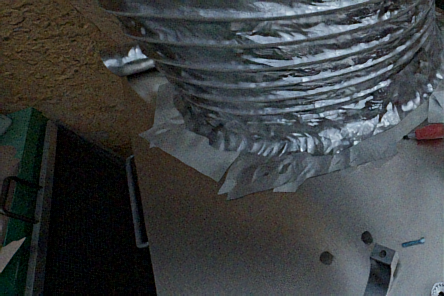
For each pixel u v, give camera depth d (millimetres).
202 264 369
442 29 865
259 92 446
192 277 358
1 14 634
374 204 436
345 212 425
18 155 600
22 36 672
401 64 565
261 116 484
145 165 483
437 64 694
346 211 427
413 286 354
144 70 673
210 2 339
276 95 451
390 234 402
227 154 502
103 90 830
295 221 414
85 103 816
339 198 442
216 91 447
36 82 726
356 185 460
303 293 347
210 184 458
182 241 391
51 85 748
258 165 485
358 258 378
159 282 353
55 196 633
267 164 487
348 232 403
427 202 440
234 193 445
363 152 510
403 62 566
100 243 661
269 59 407
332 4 392
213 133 525
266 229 405
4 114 714
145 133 536
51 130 702
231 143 512
